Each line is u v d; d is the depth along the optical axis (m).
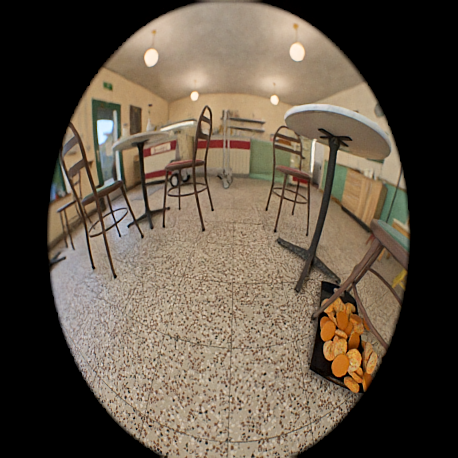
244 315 0.511
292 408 0.193
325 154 2.794
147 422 0.132
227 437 0.150
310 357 0.317
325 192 0.548
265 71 2.058
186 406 0.213
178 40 0.983
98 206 0.413
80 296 0.342
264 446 0.119
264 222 1.205
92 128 0.984
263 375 0.307
